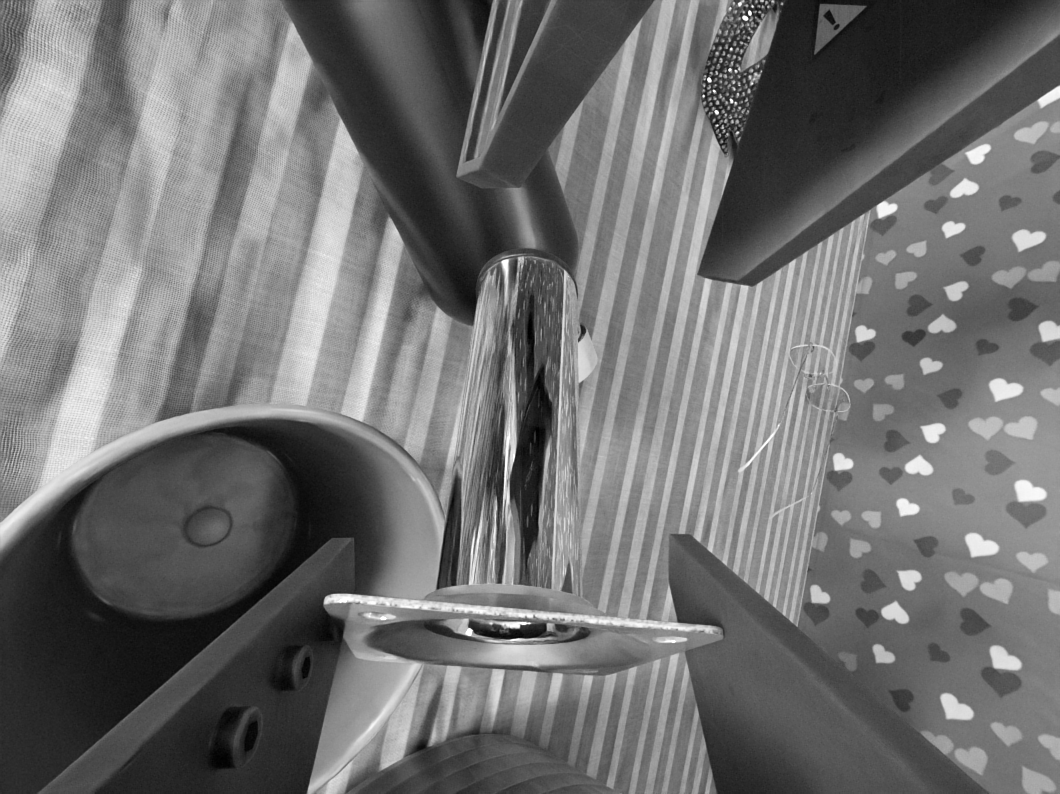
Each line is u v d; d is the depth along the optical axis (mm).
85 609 160
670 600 426
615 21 51
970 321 571
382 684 150
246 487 194
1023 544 505
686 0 362
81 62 158
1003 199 571
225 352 192
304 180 205
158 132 173
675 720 451
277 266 201
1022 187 561
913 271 621
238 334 194
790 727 59
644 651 93
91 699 134
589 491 342
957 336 577
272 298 201
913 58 80
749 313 471
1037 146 559
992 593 515
